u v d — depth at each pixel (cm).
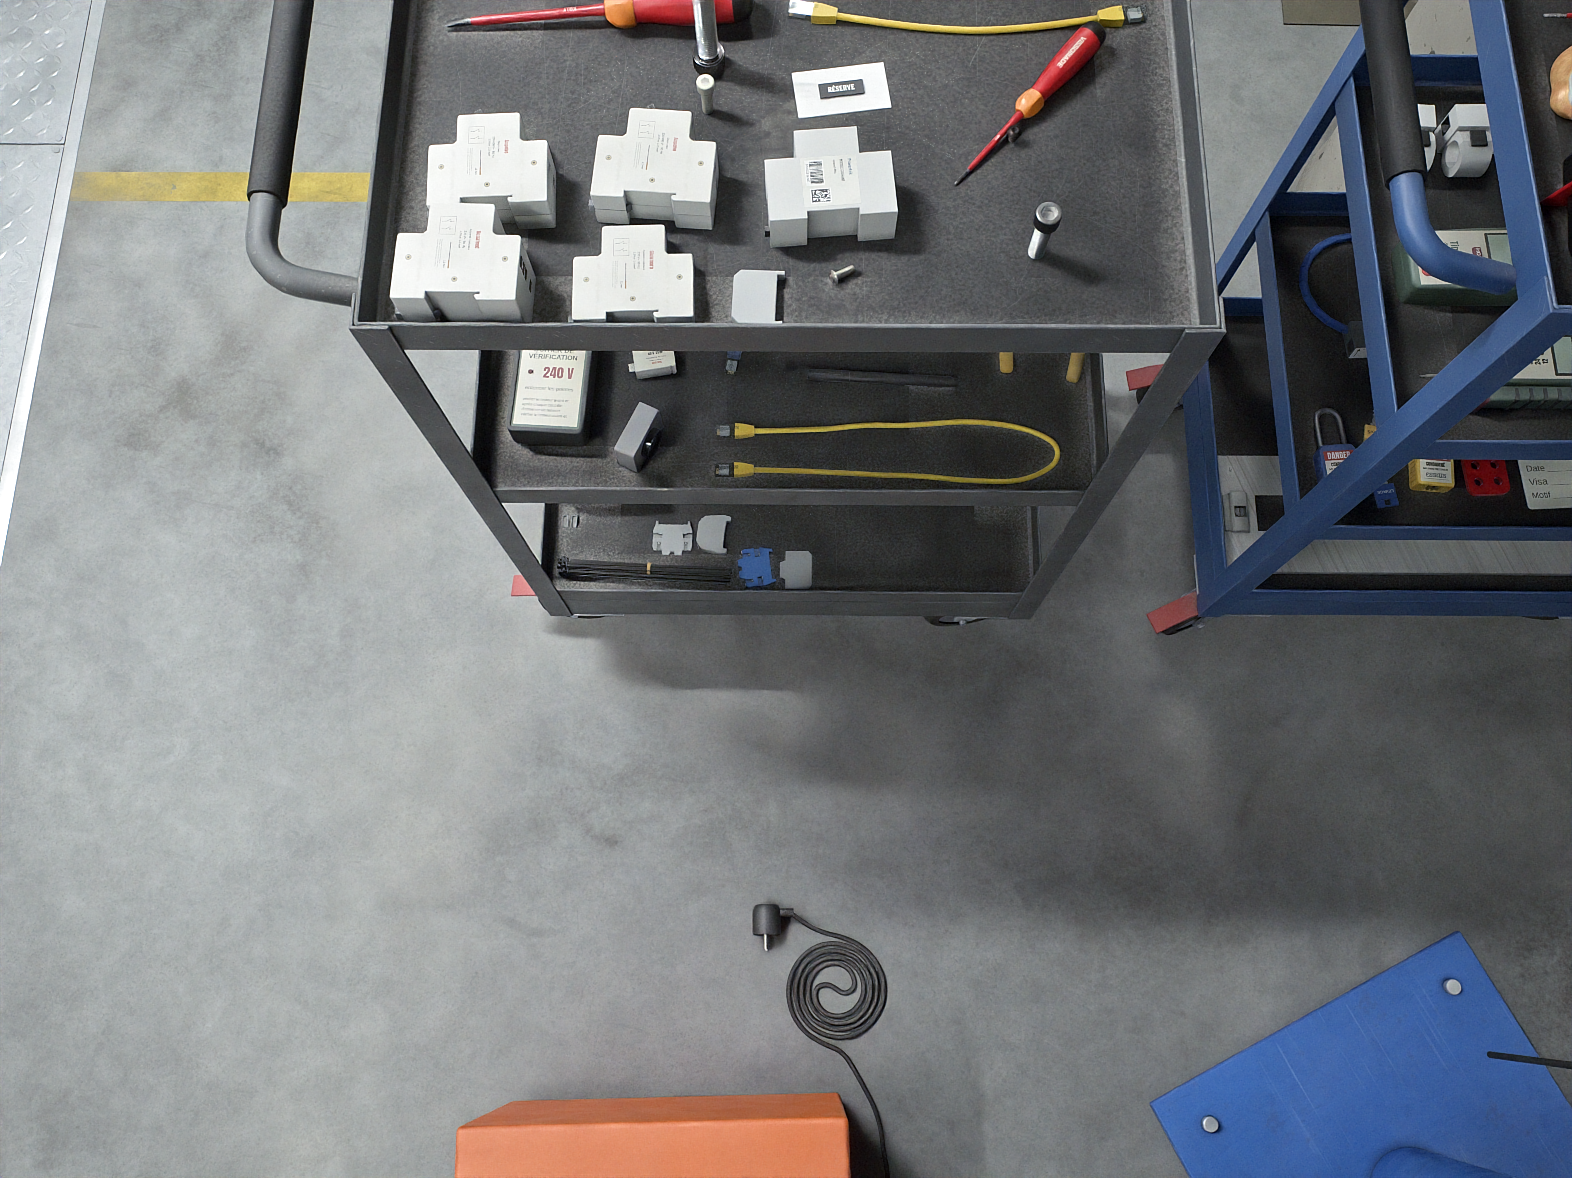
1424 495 133.5
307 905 165.3
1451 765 168.7
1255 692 171.6
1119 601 175.3
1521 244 90.0
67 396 185.6
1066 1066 158.9
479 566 177.7
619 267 91.6
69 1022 161.6
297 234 192.6
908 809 167.8
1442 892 164.2
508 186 91.5
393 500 180.6
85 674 174.1
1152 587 175.8
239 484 181.5
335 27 202.8
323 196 194.3
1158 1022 160.2
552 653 174.2
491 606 176.1
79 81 200.1
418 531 179.3
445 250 88.1
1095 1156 156.0
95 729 172.0
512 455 124.1
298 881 166.1
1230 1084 156.9
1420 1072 157.1
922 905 164.4
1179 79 97.3
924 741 170.3
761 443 124.1
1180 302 92.4
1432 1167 143.6
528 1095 158.6
